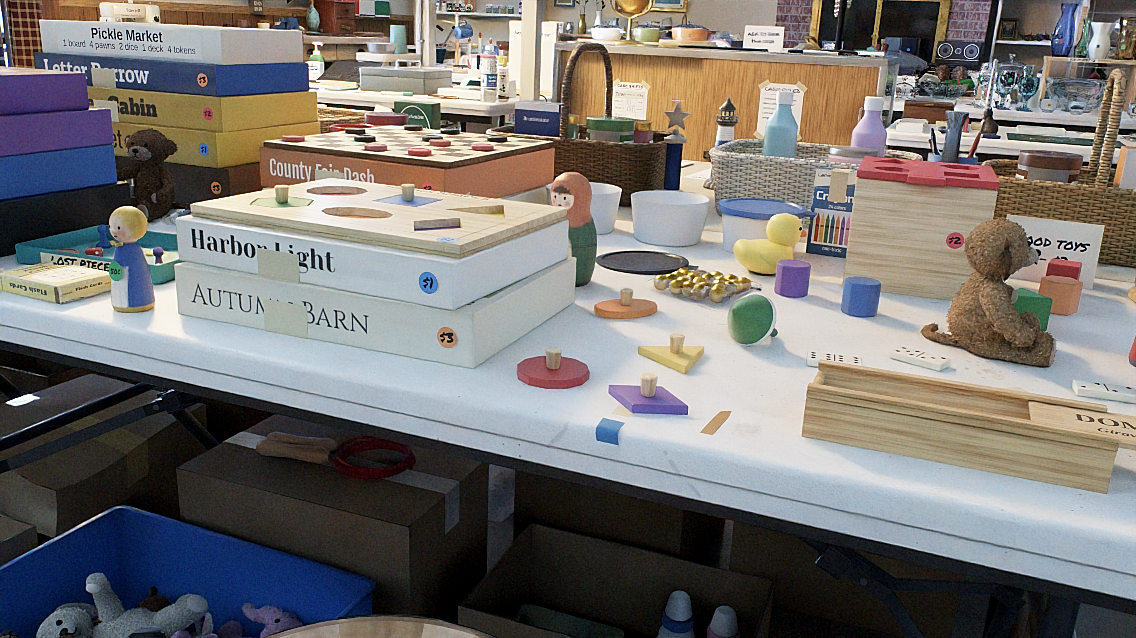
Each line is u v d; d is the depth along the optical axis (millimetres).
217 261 885
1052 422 643
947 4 7126
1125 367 876
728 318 886
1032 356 863
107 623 1364
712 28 8165
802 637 1680
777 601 1762
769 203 1292
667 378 797
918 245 1073
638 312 958
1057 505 605
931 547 622
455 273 777
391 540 1420
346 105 3763
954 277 1069
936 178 1035
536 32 3497
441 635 726
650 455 683
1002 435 638
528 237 889
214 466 1559
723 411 732
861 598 1702
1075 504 607
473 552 1642
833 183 1244
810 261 1239
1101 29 4642
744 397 763
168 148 1329
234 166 1414
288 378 800
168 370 859
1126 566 573
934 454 659
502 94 3573
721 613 1439
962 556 615
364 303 821
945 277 1072
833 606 1725
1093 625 1199
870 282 997
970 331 882
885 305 1047
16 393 1941
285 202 925
